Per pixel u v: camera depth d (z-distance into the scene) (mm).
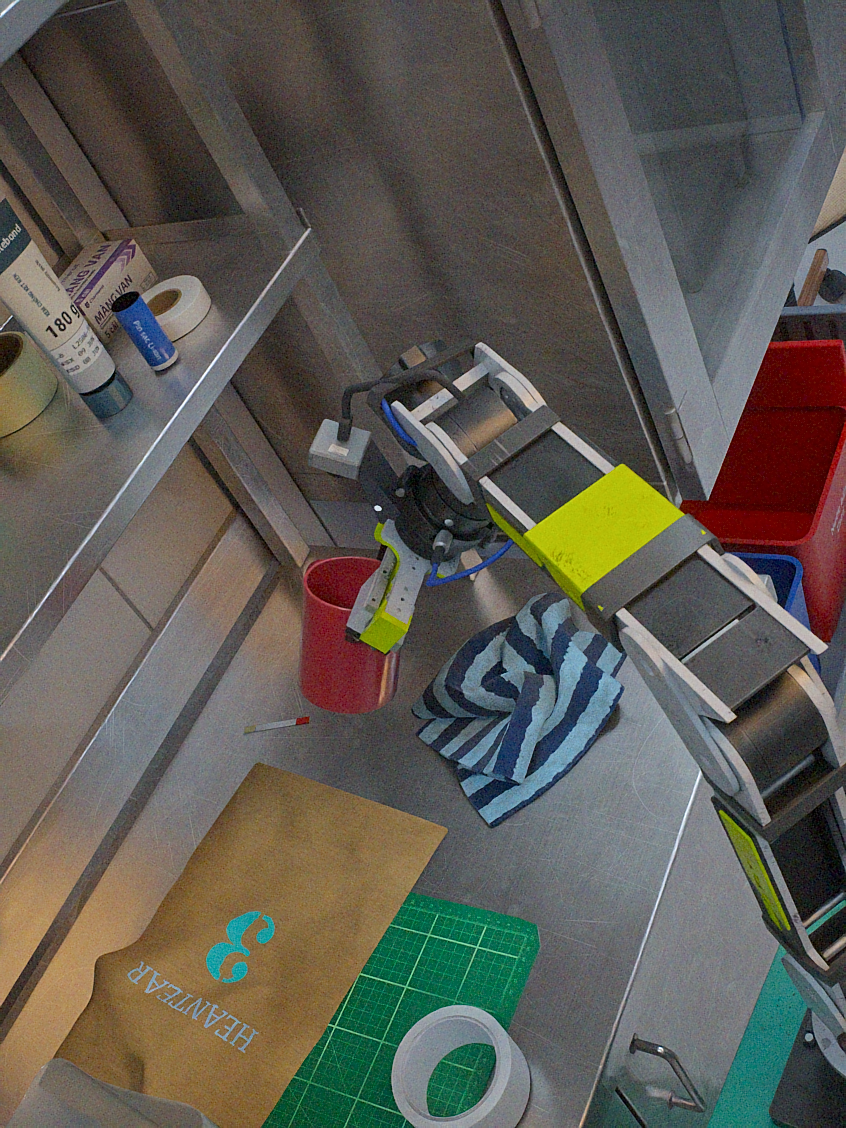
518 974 1087
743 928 1365
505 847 1180
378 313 1320
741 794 673
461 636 1382
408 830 1227
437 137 1115
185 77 1029
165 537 1439
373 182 1185
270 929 1217
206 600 1477
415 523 887
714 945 1293
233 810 1332
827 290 2903
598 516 703
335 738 1353
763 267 1455
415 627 1418
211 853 1302
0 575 966
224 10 1102
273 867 1266
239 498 1494
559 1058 1027
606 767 1196
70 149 1294
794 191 1529
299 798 1307
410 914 1168
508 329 1262
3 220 969
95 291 1135
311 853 1260
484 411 779
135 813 1391
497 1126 984
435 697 1284
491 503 743
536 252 1171
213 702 1463
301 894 1226
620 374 1248
